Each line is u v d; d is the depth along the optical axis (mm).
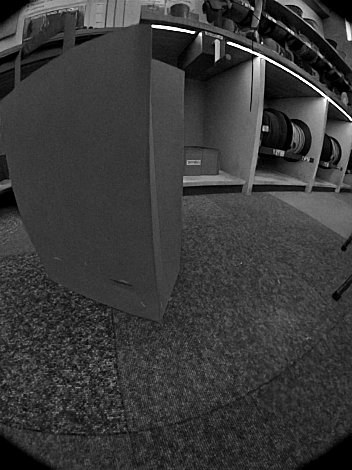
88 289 307
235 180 936
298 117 1048
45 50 321
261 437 104
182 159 274
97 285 286
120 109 123
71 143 151
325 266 408
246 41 448
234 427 126
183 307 324
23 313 259
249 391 172
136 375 202
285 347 228
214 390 181
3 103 138
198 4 625
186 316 306
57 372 179
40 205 218
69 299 318
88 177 168
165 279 329
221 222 648
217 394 175
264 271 411
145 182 155
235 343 251
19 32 363
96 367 204
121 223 189
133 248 205
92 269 261
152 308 271
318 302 301
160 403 165
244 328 276
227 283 380
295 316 282
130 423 134
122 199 172
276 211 770
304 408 123
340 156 1212
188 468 77
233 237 556
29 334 223
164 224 285
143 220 179
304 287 348
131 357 228
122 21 619
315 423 93
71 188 182
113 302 301
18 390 125
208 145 1295
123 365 214
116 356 227
